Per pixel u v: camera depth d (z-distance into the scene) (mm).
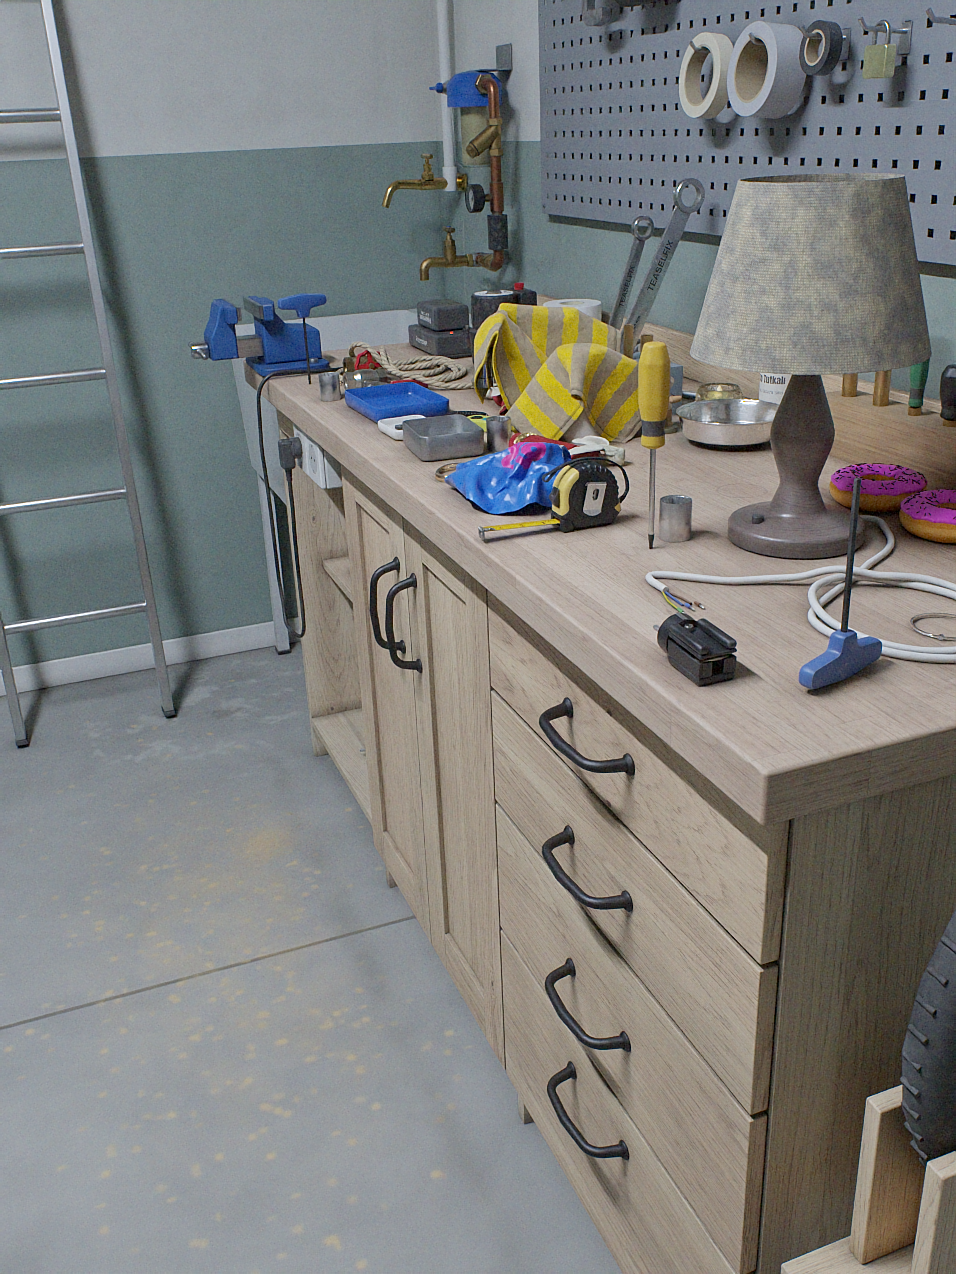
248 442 2946
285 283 2941
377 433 1750
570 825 1256
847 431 1506
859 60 1498
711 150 1831
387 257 3011
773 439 1208
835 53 1483
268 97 2776
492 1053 1812
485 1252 1494
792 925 925
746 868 926
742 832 922
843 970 967
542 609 1137
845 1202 1085
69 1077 1800
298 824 2428
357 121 2868
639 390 1176
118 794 2565
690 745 909
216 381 2964
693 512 1350
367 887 2218
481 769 1505
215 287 2884
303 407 1936
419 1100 1731
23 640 3018
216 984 1983
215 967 2023
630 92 2021
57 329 2787
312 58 2781
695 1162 1115
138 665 3143
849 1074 1019
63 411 2857
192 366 2930
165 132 2722
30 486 2890
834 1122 1035
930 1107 888
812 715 890
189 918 2152
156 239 2796
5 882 2278
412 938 2075
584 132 2196
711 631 955
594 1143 1365
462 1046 1828
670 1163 1171
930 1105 887
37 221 2691
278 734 2791
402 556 1664
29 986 1996
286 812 2472
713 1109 1059
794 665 970
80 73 2618
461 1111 1708
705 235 1928
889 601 1087
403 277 3044
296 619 3262
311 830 2405
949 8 1350
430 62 2881
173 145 2738
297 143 2835
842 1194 1078
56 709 2958
